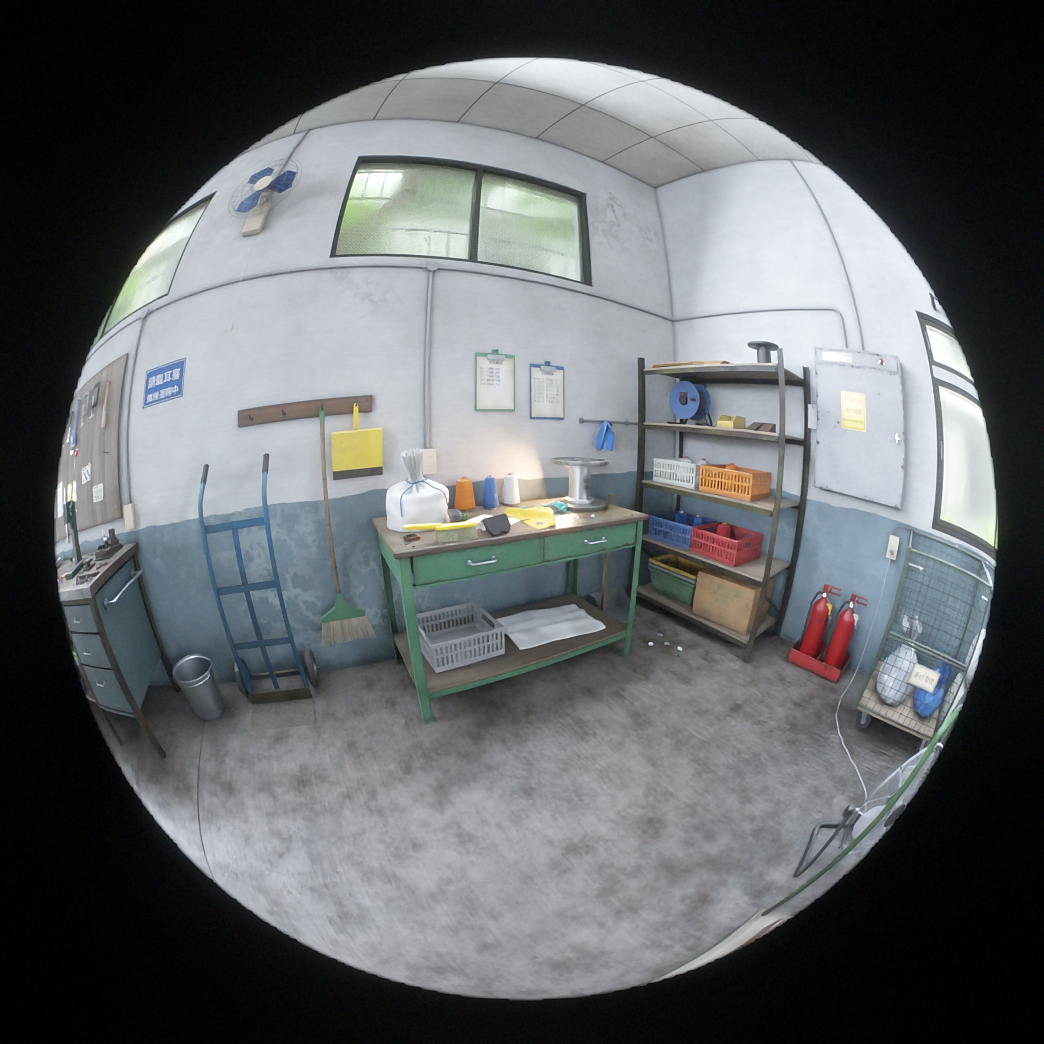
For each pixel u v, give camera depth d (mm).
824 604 1635
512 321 1909
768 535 2122
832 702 1329
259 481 1476
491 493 1930
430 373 1776
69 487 619
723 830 847
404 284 1578
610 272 2124
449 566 1417
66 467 547
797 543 1916
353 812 964
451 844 901
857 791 705
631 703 1649
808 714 1311
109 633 673
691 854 783
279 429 1474
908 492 1181
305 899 487
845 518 1606
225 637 1488
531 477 2189
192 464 1261
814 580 1828
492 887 734
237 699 1404
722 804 970
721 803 976
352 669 1861
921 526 1110
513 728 1513
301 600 1691
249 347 1283
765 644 2003
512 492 2015
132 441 1004
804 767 1002
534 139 1555
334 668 1842
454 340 1788
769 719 1364
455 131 1307
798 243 1330
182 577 1314
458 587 2117
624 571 2728
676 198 1996
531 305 1935
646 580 2877
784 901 275
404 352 1684
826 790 819
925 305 593
